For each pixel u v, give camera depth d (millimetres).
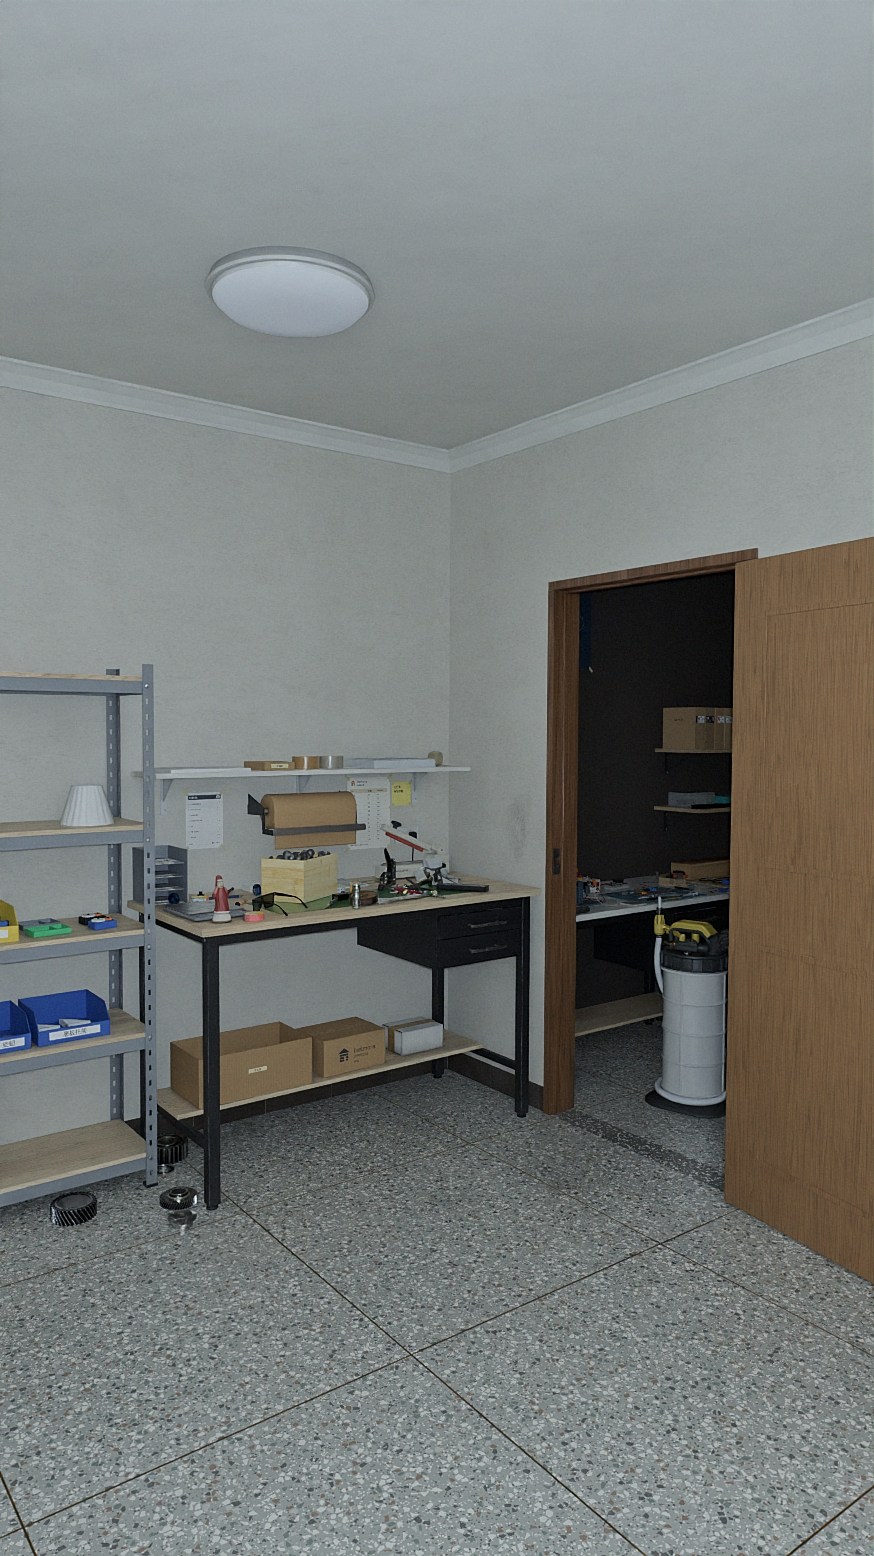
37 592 3411
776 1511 1974
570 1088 4062
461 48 1772
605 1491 2023
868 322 2843
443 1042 4206
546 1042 4000
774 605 3035
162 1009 3730
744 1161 3181
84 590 3504
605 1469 2084
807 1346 2503
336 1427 2205
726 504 3268
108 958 3603
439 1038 4133
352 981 4220
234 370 3372
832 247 2496
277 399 3667
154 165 2145
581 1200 3275
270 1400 2293
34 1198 3272
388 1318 2614
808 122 1983
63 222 2389
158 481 3645
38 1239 3010
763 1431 2199
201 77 1854
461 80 1860
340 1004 4189
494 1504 1988
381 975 4306
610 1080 4397
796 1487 2036
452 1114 4001
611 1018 4743
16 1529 1921
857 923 2797
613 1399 2302
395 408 3764
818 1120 2926
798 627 2958
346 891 3844
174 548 3690
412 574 4322
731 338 3078
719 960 4030
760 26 1714
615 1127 3877
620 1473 2073
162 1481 2045
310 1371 2397
